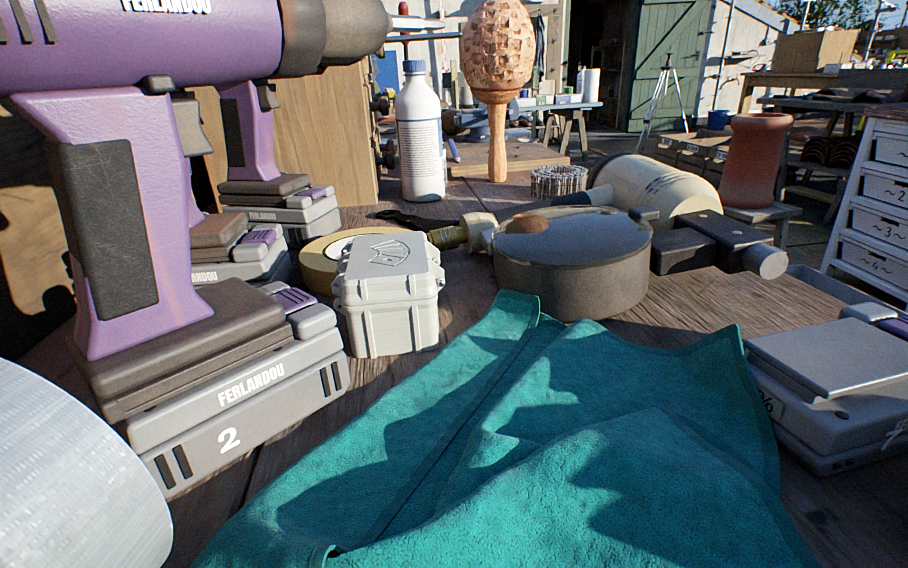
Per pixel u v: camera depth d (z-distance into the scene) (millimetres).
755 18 6505
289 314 276
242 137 524
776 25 6569
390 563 171
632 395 281
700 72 6702
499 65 686
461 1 5849
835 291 1706
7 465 124
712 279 424
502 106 750
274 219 536
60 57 168
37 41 161
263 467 246
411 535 176
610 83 7833
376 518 210
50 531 126
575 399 278
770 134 1734
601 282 339
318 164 679
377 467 237
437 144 681
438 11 5781
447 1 5824
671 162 4470
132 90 192
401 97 653
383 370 320
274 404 258
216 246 378
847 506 209
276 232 421
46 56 165
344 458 241
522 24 681
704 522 192
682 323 357
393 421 266
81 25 167
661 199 442
